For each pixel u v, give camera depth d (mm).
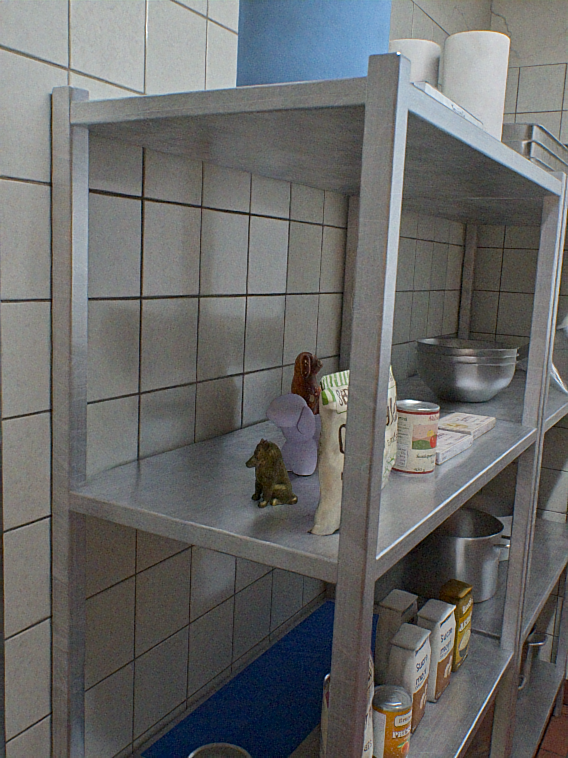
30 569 1037
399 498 1066
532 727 2263
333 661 846
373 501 812
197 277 1291
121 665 1235
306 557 850
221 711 1404
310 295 1661
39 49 947
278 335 1559
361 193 768
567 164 1954
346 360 1809
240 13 907
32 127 952
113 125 944
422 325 2334
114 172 1089
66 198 972
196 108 858
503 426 1601
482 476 1230
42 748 1098
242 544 893
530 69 2531
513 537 1653
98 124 942
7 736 1036
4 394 963
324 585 1914
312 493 1070
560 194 1526
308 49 851
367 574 822
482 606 1900
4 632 1006
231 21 1291
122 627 1226
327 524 906
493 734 1727
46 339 1014
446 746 1335
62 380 1012
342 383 925
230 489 1070
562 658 2594
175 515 951
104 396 1125
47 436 1035
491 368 1801
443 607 1493
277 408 1114
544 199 1544
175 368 1268
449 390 1846
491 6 2566
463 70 1319
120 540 1196
